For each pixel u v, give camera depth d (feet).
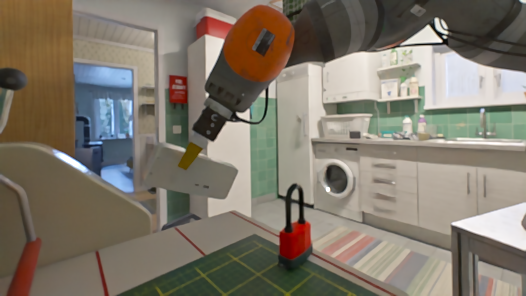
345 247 6.539
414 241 6.838
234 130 7.830
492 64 1.697
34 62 1.785
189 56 8.128
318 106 9.932
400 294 0.851
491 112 6.913
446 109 7.736
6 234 1.009
